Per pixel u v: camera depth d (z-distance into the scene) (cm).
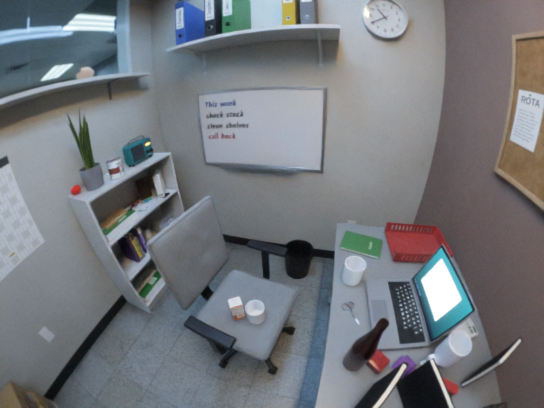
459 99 83.6
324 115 134.1
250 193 182.9
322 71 120.9
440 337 47.5
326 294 158.9
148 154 143.3
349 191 157.7
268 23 111.6
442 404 22.9
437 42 85.9
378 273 85.8
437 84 100.4
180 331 129.2
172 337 123.9
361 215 164.6
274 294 110.1
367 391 43.3
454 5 59.1
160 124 172.2
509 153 48.4
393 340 55.8
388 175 142.6
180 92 152.3
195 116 160.2
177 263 83.2
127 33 108.7
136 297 129.6
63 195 92.2
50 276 80.8
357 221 168.3
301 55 118.8
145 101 148.5
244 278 120.7
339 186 158.1
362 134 134.4
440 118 110.0
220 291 112.3
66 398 57.7
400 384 40.7
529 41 22.2
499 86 48.4
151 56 139.1
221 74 137.9
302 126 142.5
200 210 96.3
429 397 27.8
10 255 55.0
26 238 66.5
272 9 105.5
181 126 168.0
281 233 195.4
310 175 160.3
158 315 139.1
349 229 115.5
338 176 154.5
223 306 103.3
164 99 158.7
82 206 91.2
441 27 79.1
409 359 48.1
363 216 164.5
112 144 126.2
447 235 98.3
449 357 36.4
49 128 75.2
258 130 152.4
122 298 141.4
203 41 101.9
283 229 192.5
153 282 152.3
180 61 138.5
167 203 180.0
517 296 36.6
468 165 81.0
